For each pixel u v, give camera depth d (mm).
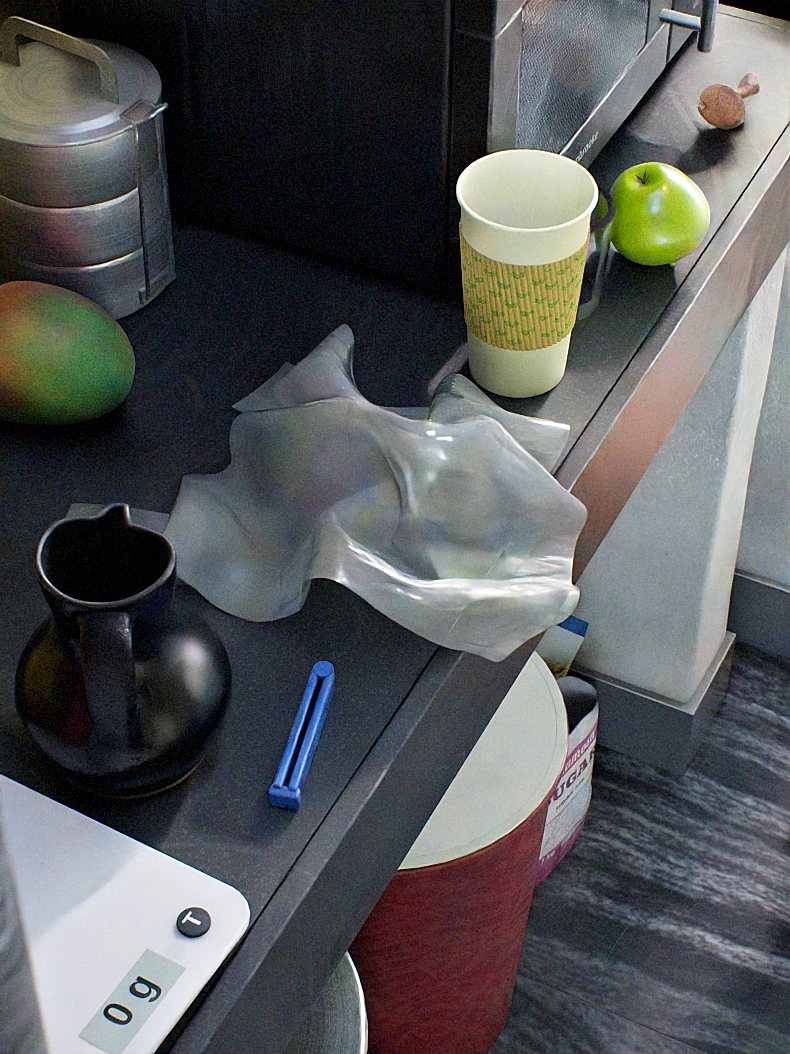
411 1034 1876
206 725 1145
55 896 1102
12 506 1341
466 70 1348
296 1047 1520
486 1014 1924
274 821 1161
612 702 2214
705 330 1556
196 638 1149
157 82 1411
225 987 1083
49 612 1274
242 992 1082
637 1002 2036
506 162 1375
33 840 1128
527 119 1429
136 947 1079
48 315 1346
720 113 1637
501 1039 2005
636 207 1478
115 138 1373
